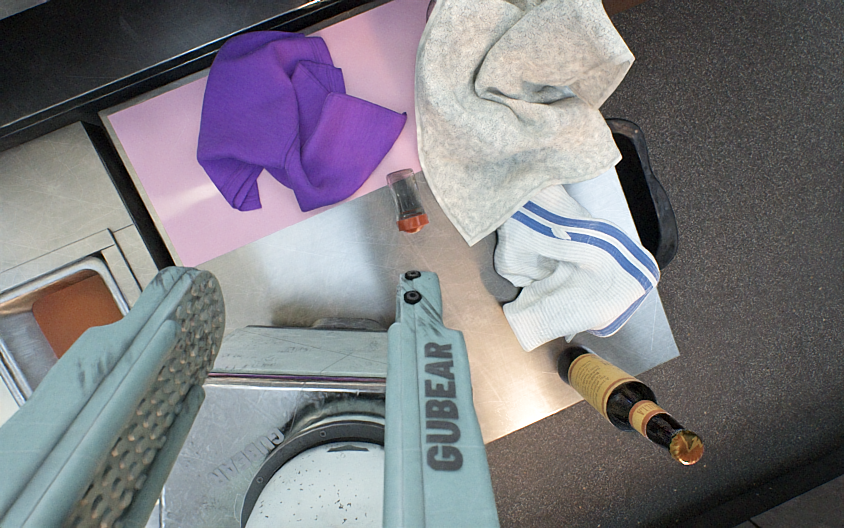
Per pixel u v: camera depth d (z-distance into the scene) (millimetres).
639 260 549
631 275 545
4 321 542
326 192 515
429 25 445
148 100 519
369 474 282
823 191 1570
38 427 65
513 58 464
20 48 503
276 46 494
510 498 1590
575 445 1590
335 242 561
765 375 1631
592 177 566
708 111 1497
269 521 258
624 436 1605
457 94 500
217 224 542
